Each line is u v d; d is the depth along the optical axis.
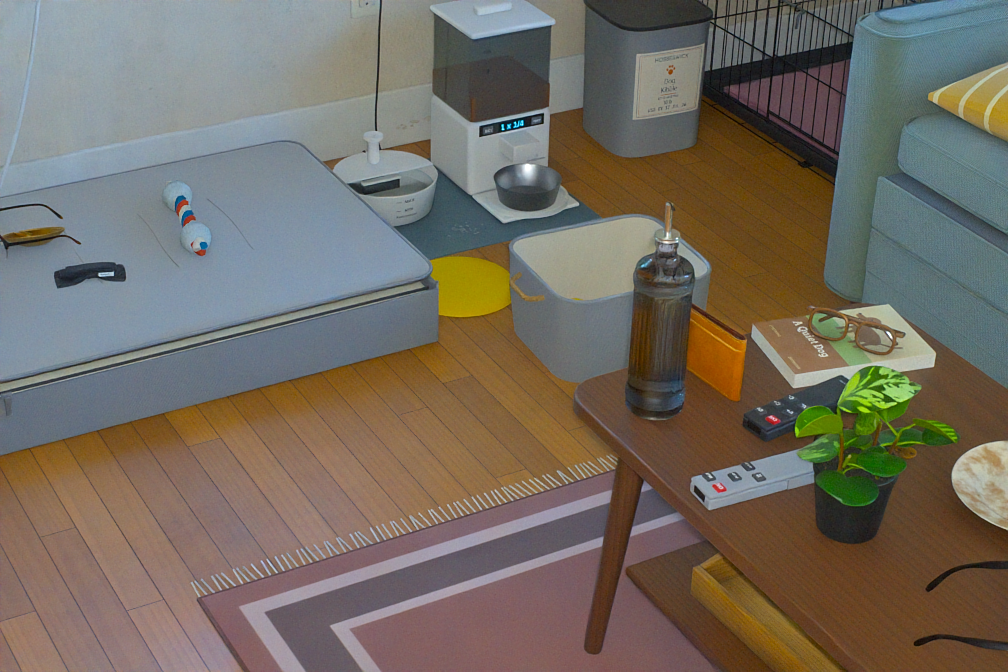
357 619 2.632
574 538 2.810
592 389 2.388
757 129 4.101
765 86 4.275
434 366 3.235
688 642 2.609
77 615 2.631
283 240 3.291
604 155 3.992
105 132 3.658
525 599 2.681
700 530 2.165
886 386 2.019
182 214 3.291
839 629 1.988
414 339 3.270
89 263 3.156
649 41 3.850
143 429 3.041
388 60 3.908
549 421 3.095
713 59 4.331
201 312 3.080
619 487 2.414
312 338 3.158
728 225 3.726
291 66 3.799
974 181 2.946
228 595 2.670
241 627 2.610
